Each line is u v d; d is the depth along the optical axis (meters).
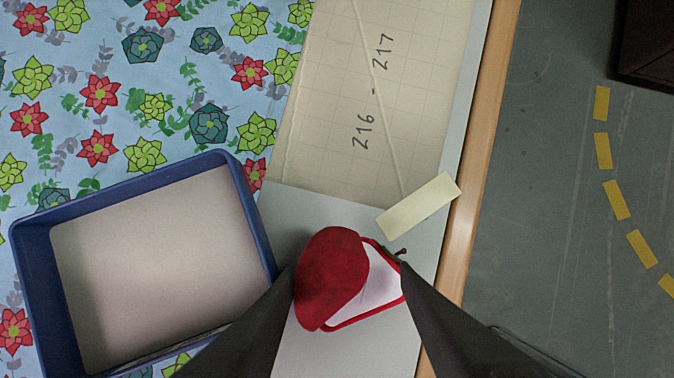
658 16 1.021
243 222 0.223
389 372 0.218
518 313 1.094
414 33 0.249
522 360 0.086
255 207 0.221
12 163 0.234
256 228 0.202
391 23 0.250
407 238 0.230
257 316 0.122
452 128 0.240
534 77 1.201
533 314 1.094
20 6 0.248
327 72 0.245
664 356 1.080
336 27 0.250
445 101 0.243
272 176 0.235
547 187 1.149
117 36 0.246
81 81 0.242
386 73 0.245
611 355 1.079
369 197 0.233
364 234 0.230
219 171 0.227
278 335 0.141
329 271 0.156
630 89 1.197
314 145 0.238
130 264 0.219
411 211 0.232
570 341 1.084
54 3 0.249
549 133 1.174
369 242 0.204
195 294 0.217
